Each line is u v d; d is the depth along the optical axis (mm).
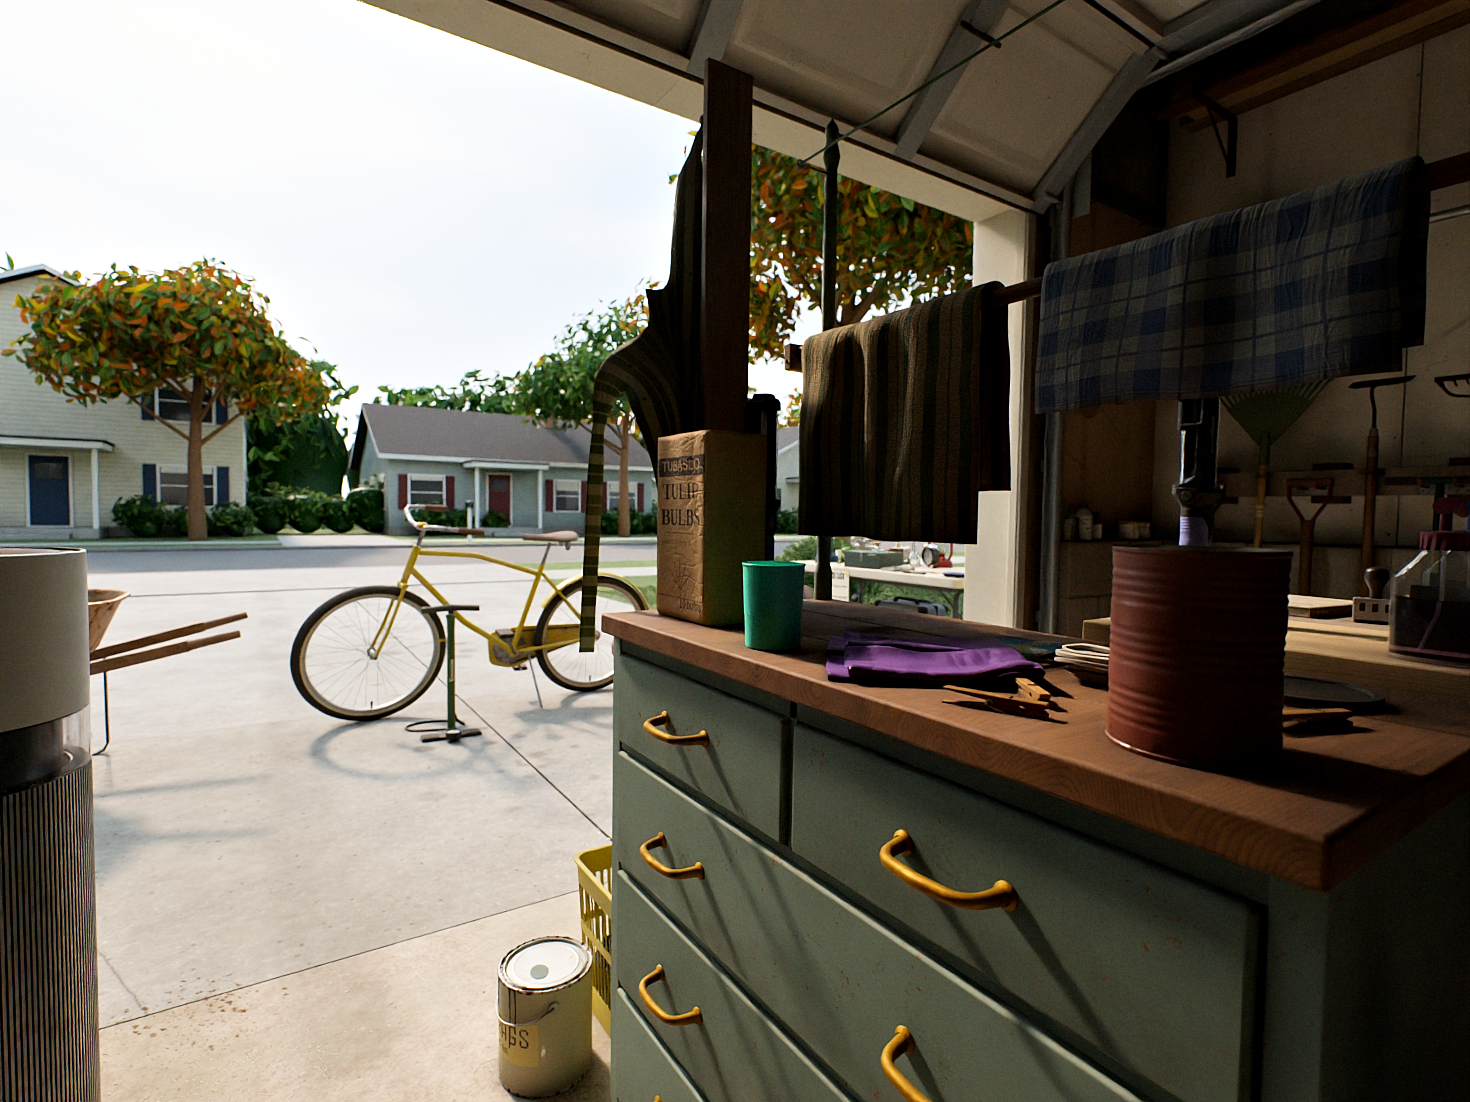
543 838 2241
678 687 939
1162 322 741
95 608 2580
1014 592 2548
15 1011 795
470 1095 1255
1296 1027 388
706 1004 890
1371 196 608
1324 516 2598
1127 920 457
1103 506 2891
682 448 1038
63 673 837
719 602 1000
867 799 650
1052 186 2424
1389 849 423
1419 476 2307
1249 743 452
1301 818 383
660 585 1103
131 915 1790
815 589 1331
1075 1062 488
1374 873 410
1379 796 415
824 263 1305
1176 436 3011
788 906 749
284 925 1756
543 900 1887
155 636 3005
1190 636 458
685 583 1041
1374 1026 422
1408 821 428
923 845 596
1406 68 2399
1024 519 2548
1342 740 520
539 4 1521
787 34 1785
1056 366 846
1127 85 2216
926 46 1930
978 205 2545
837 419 1147
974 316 936
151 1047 1356
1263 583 448
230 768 2800
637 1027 1054
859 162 2246
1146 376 757
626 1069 1088
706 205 1189
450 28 1647
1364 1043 414
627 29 1647
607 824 2347
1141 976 450
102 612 2633
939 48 1955
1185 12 2057
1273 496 2646
